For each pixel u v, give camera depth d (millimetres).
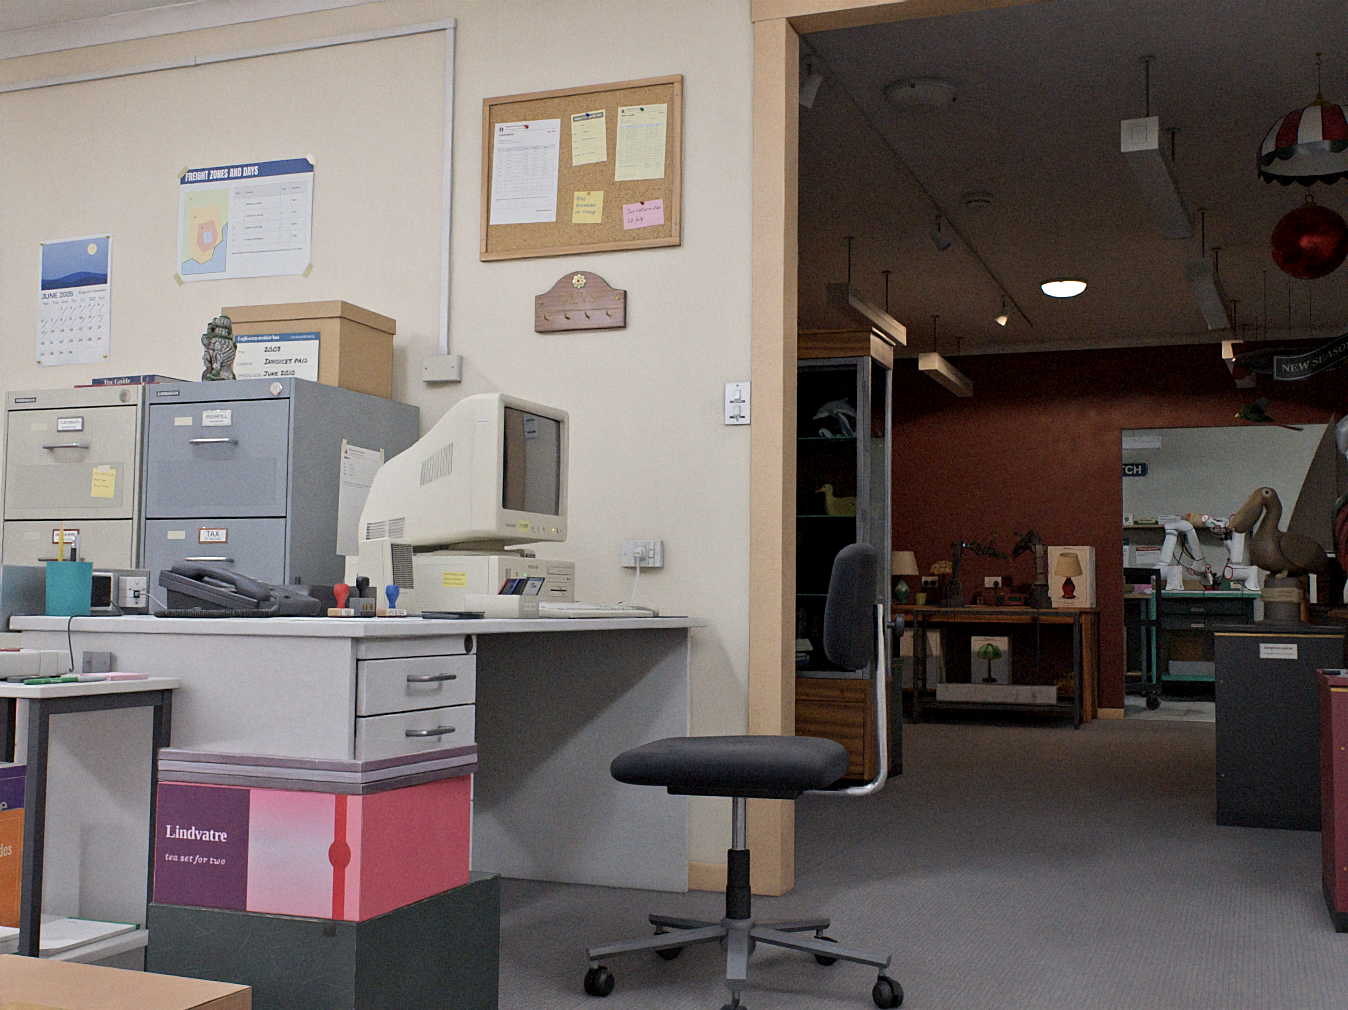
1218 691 5343
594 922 3575
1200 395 10285
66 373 4921
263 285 4661
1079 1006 2879
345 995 1939
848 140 6095
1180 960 3267
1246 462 13428
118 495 4010
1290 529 7924
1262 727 5285
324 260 4586
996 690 9622
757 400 4031
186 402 3966
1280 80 5353
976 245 7843
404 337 4464
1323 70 5251
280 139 4676
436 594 3442
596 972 2905
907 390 11027
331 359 4101
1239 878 4271
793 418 4094
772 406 4014
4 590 2742
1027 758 7566
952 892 4004
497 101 4383
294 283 4620
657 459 4141
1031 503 10647
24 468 4134
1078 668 9832
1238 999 2948
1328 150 4880
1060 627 10515
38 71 5054
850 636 2814
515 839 4135
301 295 4607
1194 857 4621
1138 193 6827
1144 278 8584
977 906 3822
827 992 2957
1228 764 5315
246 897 2010
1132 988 3021
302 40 4671
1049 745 8292
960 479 10841
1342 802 3588
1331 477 8080
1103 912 3769
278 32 4707
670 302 4160
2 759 2677
